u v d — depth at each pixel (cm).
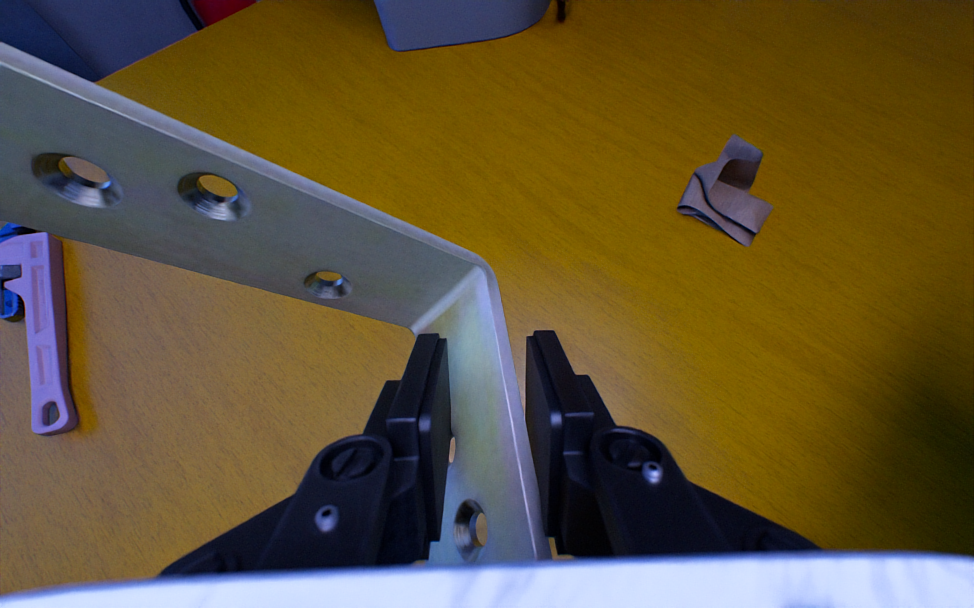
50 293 39.5
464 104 54.2
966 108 54.4
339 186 48.0
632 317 40.8
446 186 48.1
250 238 9.4
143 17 74.7
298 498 5.2
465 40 59.3
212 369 38.2
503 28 59.0
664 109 54.0
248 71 56.9
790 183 48.5
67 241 44.4
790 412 36.8
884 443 35.6
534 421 9.0
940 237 45.2
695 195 45.3
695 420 36.4
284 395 37.2
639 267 43.3
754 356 39.1
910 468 34.7
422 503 6.9
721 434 35.9
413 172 49.0
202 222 8.9
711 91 55.6
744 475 34.4
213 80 56.1
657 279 42.7
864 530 32.7
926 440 35.8
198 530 32.5
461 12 55.5
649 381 37.9
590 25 62.0
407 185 48.1
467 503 9.5
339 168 49.2
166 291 41.8
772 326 40.4
